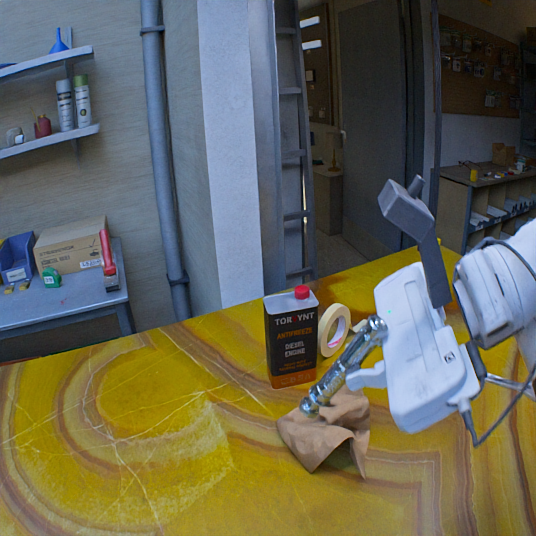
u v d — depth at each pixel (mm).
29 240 1368
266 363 878
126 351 932
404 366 307
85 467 583
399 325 357
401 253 1366
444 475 527
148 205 1687
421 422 270
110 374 846
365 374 343
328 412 625
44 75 1284
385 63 2416
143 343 964
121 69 1430
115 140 1526
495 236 2481
